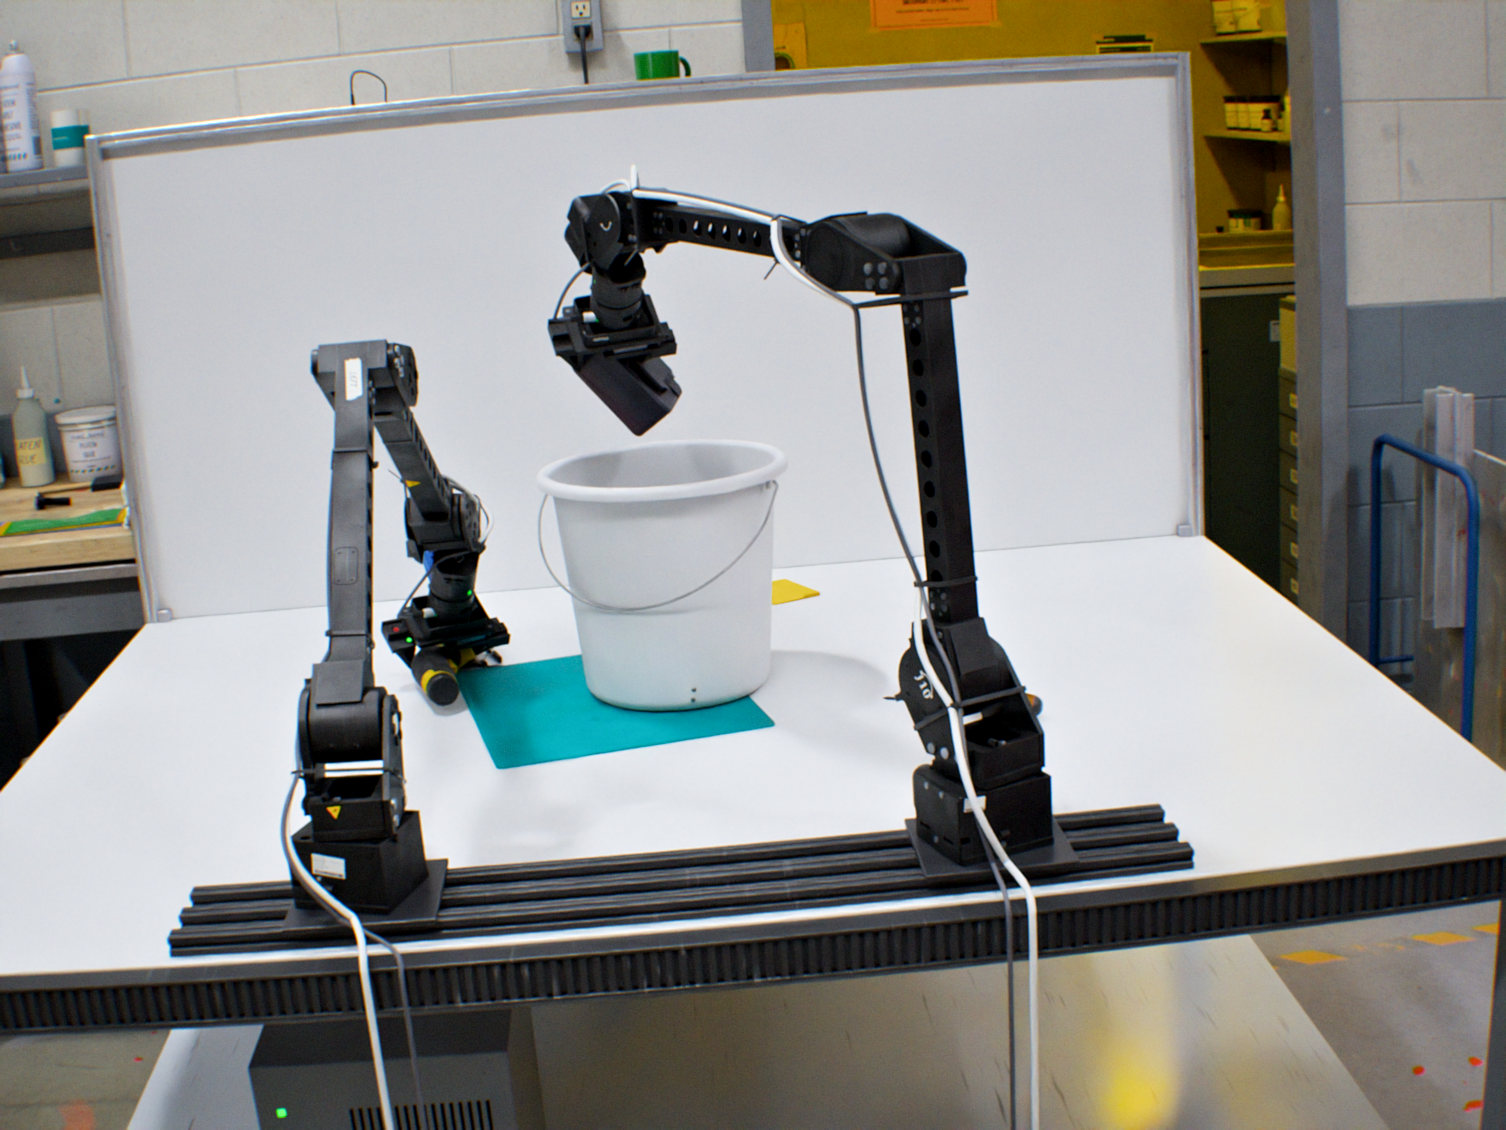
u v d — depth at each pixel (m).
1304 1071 2.328
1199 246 5.753
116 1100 2.901
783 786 1.950
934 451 1.641
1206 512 4.983
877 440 2.804
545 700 2.278
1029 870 1.643
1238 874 1.655
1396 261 3.590
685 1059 2.498
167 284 2.675
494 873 1.725
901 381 2.785
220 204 2.652
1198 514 2.850
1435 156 3.545
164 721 2.300
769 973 1.616
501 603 2.751
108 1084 2.954
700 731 2.129
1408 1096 2.653
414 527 2.215
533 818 1.908
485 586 2.818
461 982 1.603
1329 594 3.731
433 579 2.302
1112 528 2.862
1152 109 2.711
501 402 2.752
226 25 3.308
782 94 2.672
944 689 1.645
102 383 3.448
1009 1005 1.598
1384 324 3.619
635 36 3.377
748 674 2.220
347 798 1.687
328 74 3.347
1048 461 2.830
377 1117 1.965
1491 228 3.589
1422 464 3.582
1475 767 1.843
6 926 1.701
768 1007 2.631
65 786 2.082
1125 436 2.829
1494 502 3.270
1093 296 2.773
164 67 3.317
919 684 1.682
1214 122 6.697
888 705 2.180
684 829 1.853
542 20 3.356
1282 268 4.847
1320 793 1.815
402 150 2.653
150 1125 2.379
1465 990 2.949
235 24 3.309
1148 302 2.781
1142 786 1.874
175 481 2.746
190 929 1.632
